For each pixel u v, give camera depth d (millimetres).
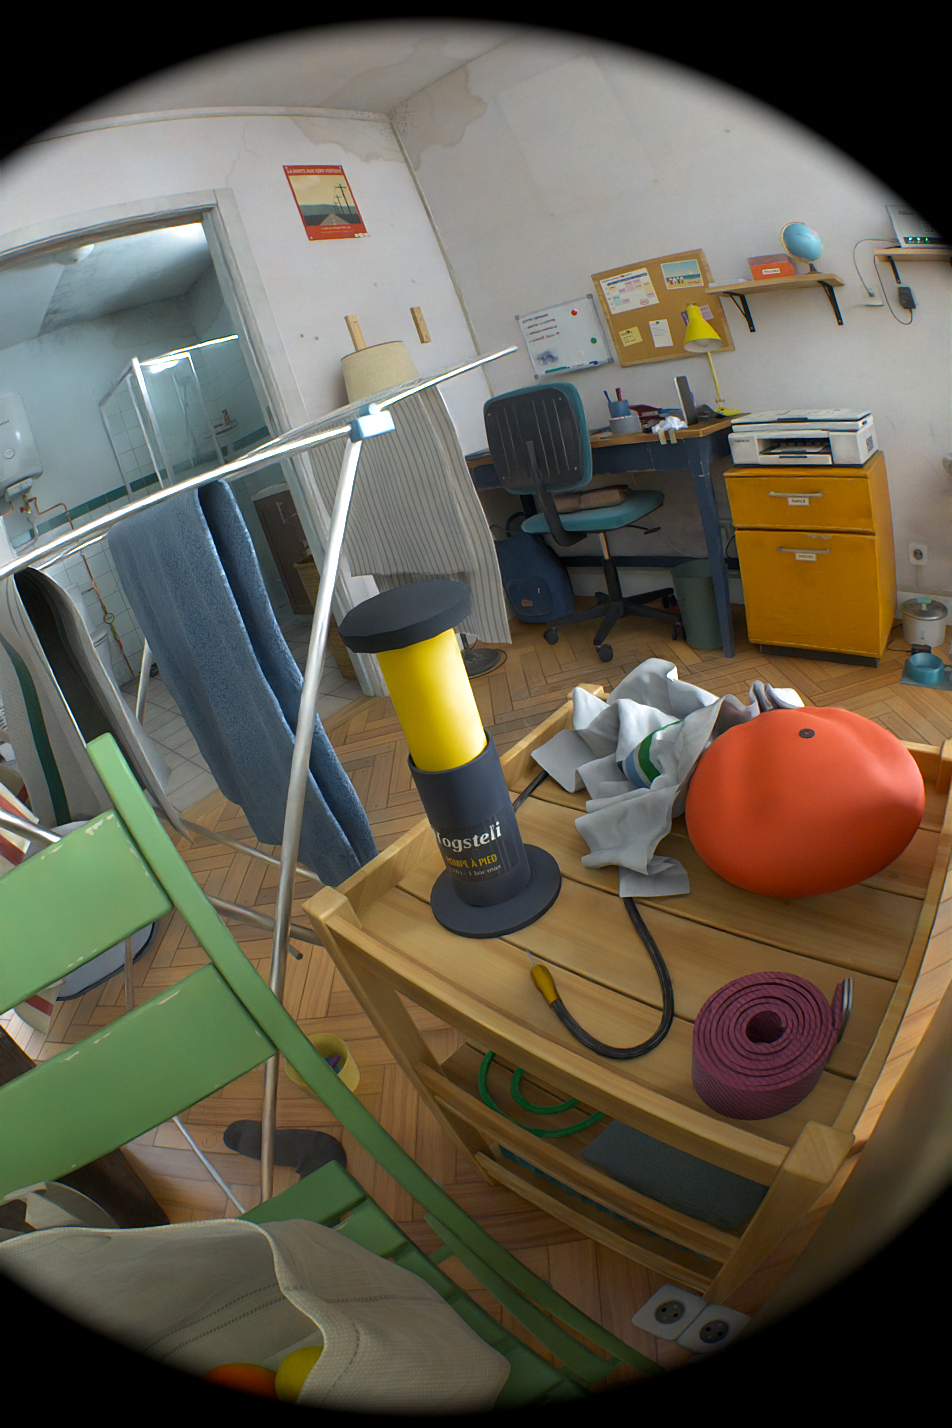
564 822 547
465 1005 365
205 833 1001
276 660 617
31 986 307
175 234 2600
